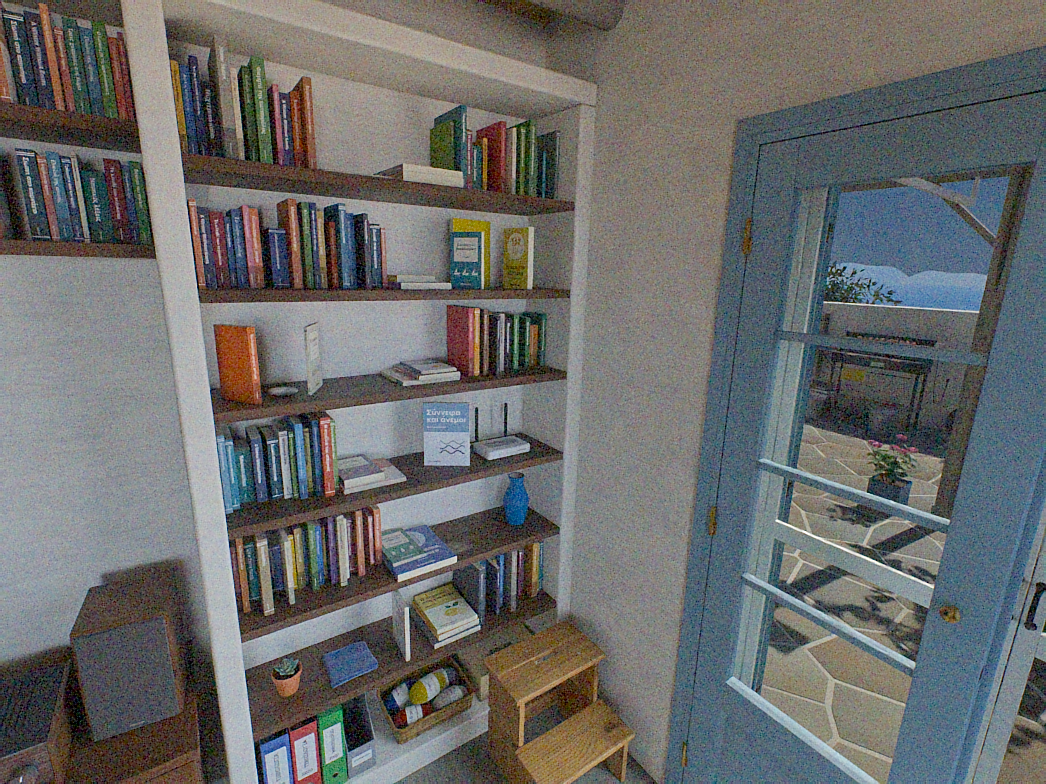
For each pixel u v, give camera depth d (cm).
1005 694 120.0
